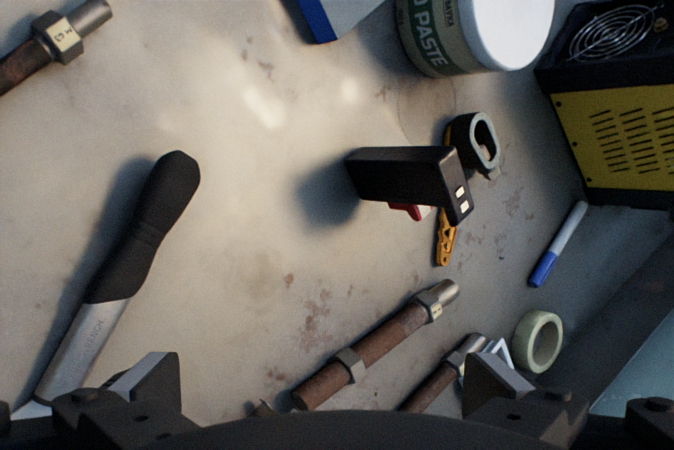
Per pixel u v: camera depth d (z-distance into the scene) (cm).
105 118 36.5
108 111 36.5
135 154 38.2
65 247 36.7
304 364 51.6
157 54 37.6
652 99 57.8
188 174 37.3
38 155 34.6
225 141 42.0
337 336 53.4
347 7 43.1
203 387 45.5
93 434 8.8
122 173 37.9
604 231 81.5
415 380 62.1
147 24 36.8
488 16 44.5
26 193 34.6
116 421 8.7
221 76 40.7
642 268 90.9
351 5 43.3
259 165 44.2
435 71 51.5
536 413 9.4
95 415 9.0
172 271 41.7
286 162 45.7
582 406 11.2
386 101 50.8
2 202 33.9
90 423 8.9
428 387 61.1
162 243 40.7
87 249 37.6
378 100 50.2
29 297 36.0
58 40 32.0
